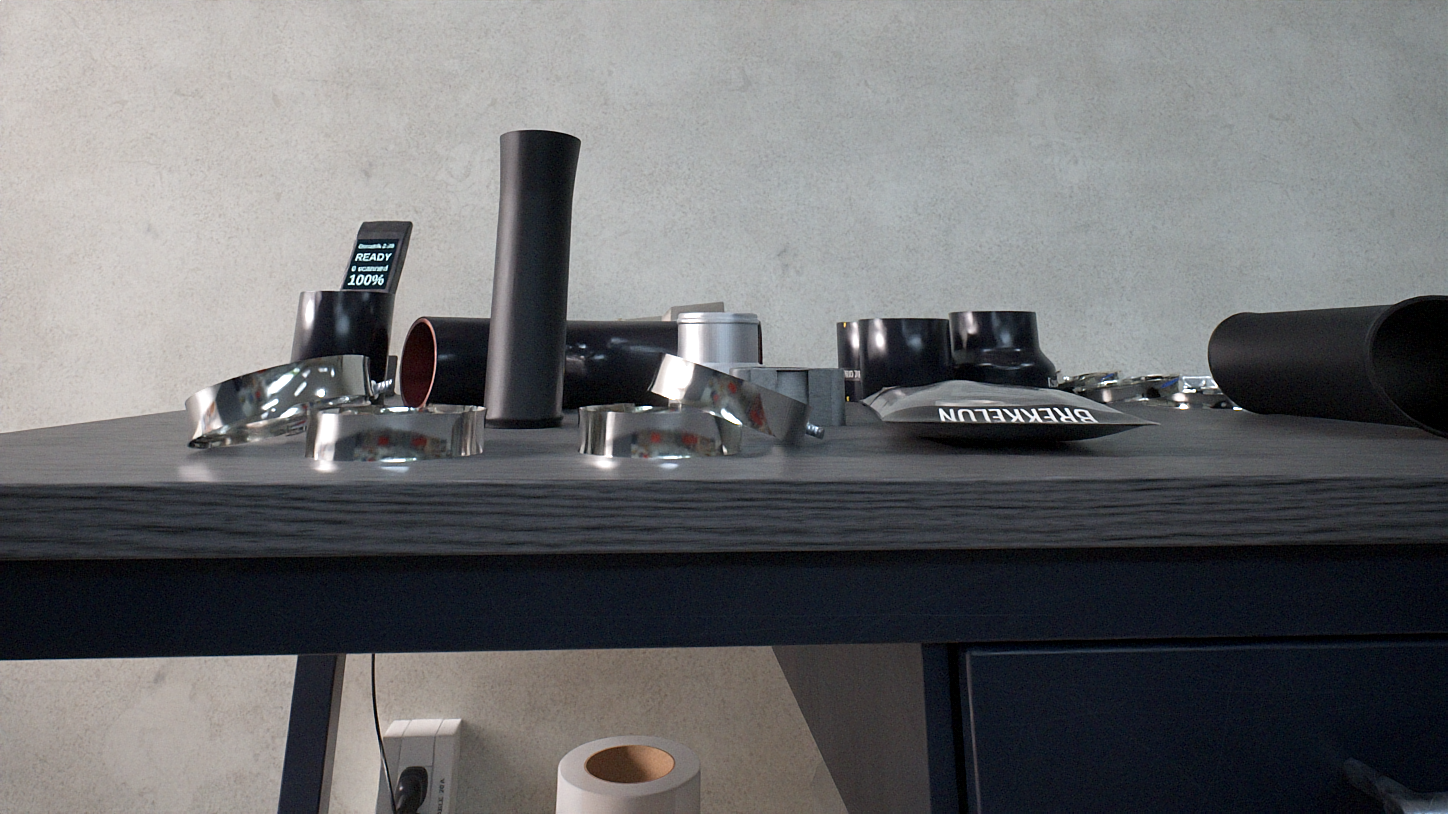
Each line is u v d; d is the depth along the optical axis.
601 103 1.223
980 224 1.207
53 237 1.118
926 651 0.381
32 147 1.151
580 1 1.267
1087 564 0.378
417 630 0.354
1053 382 0.859
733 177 1.203
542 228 0.608
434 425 0.411
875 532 0.345
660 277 1.156
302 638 0.350
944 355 0.819
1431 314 0.595
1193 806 0.355
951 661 0.429
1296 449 0.461
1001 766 0.355
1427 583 0.386
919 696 0.381
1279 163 1.266
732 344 0.690
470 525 0.336
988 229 1.206
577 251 1.158
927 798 0.368
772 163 1.213
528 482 0.342
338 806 0.958
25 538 0.324
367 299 0.705
